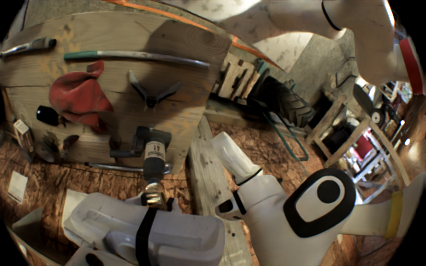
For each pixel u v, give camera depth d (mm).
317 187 122
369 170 1296
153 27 235
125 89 324
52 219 222
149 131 427
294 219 118
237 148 260
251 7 289
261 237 133
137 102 363
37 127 262
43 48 117
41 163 337
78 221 79
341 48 1120
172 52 291
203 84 374
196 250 90
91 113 316
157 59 282
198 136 935
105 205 125
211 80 370
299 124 1016
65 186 373
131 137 450
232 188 780
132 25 216
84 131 371
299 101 879
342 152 1245
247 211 178
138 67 294
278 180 210
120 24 203
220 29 939
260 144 1272
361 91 1111
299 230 105
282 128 1624
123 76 297
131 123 408
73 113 258
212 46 301
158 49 276
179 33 261
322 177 126
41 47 110
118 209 127
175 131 479
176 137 501
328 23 148
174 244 100
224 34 977
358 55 130
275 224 133
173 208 175
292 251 94
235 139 1177
